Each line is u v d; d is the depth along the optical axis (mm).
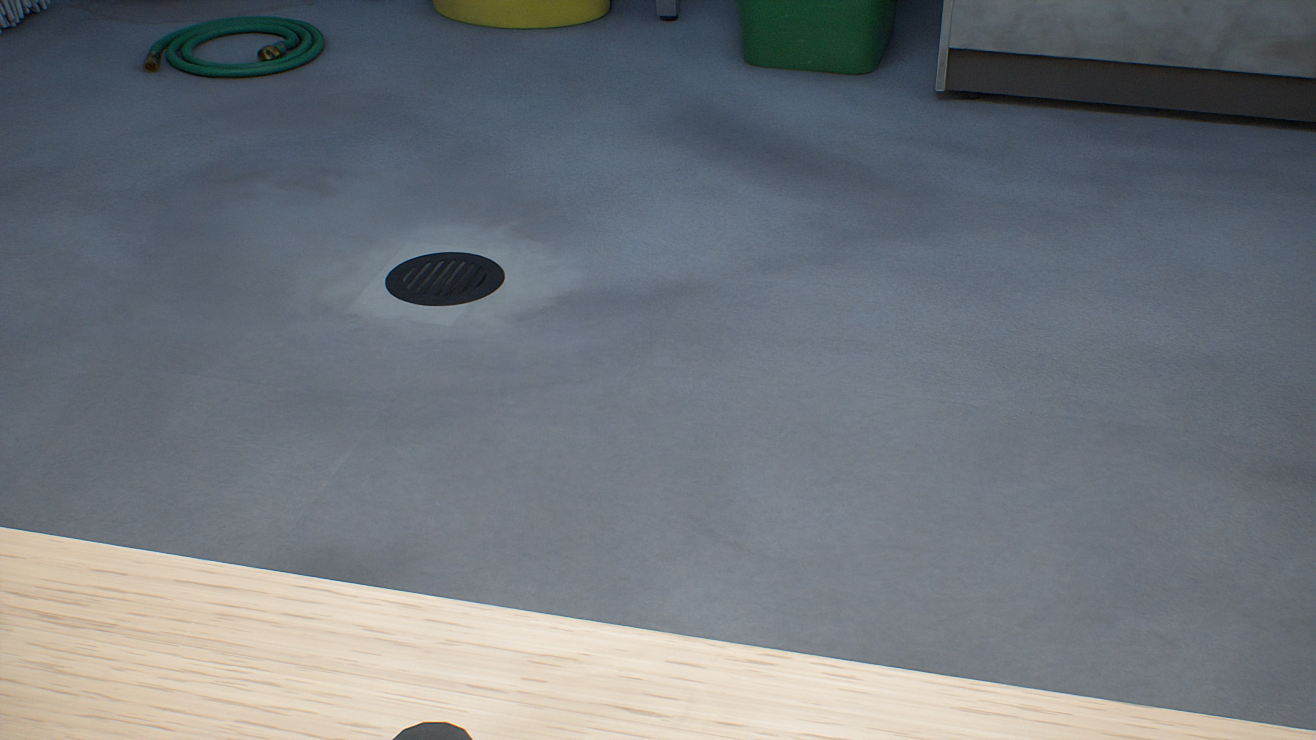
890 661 1573
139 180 2461
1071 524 1745
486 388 1977
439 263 2246
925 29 2934
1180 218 2322
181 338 2081
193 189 2433
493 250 2263
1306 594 1645
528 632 413
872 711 388
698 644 408
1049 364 2008
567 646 408
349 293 2171
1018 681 1547
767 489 1803
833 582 1671
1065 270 2201
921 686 395
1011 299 2139
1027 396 1950
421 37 2928
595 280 2192
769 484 1811
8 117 2662
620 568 1693
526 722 386
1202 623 1612
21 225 2344
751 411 1930
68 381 2000
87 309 2144
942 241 2272
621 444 1877
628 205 2373
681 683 397
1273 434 1879
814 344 2052
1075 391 1958
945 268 2209
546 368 2013
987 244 2264
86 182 2458
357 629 414
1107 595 1649
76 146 2565
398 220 2342
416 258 2243
